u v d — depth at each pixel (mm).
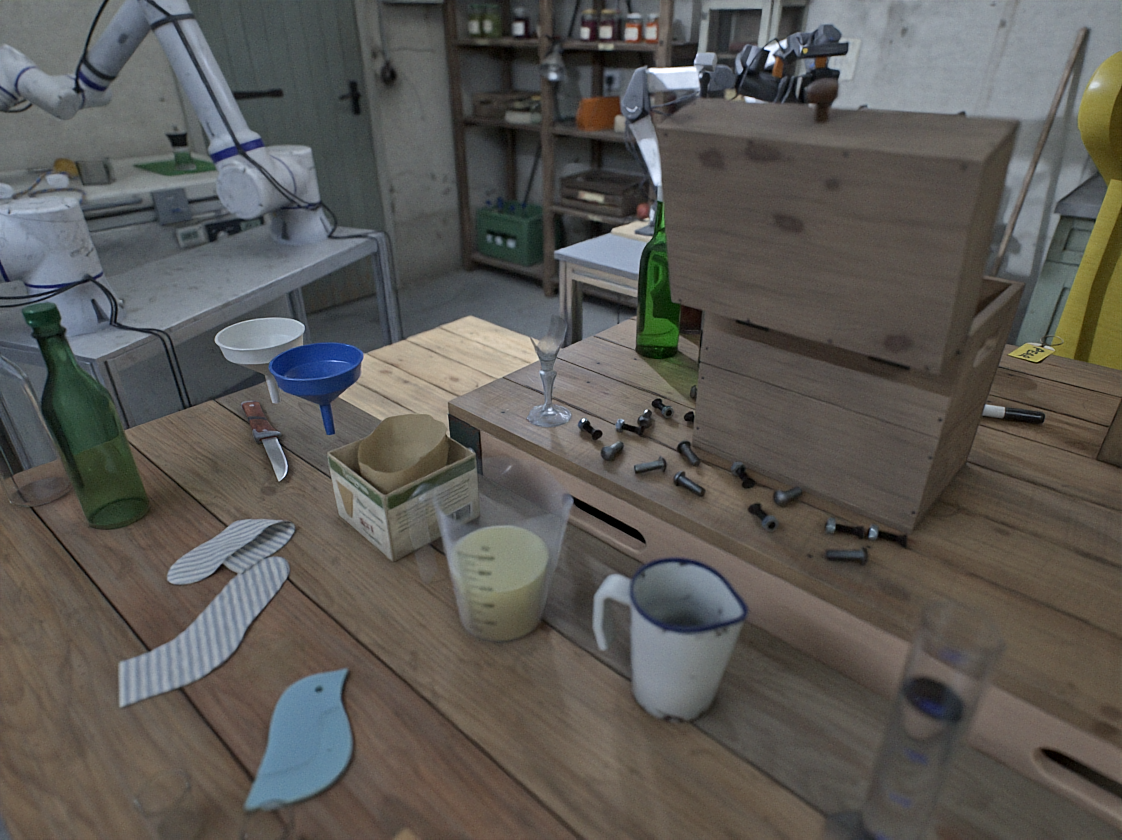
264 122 3299
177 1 2004
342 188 3687
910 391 757
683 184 717
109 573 862
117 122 2889
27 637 776
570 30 3783
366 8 3481
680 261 780
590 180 3850
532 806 607
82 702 703
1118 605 726
